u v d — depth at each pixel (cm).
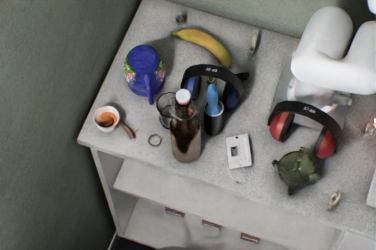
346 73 156.0
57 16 156.1
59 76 167.4
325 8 165.5
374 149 184.9
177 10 204.2
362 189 180.5
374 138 186.1
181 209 221.3
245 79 191.1
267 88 193.0
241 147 184.7
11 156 155.2
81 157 200.6
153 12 204.1
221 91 193.1
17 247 174.7
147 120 190.1
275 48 198.1
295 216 219.3
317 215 178.0
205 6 202.1
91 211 226.0
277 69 195.4
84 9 169.7
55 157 181.0
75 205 208.5
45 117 166.8
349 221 177.2
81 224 219.9
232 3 196.7
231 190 181.6
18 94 149.1
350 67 155.1
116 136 188.5
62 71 168.3
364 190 180.4
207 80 189.4
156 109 191.4
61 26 159.8
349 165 183.3
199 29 201.3
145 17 203.5
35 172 171.2
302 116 188.4
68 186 197.4
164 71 188.5
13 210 165.3
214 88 169.9
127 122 190.1
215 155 185.4
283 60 196.5
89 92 190.6
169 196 223.1
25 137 159.3
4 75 140.5
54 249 202.3
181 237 257.8
